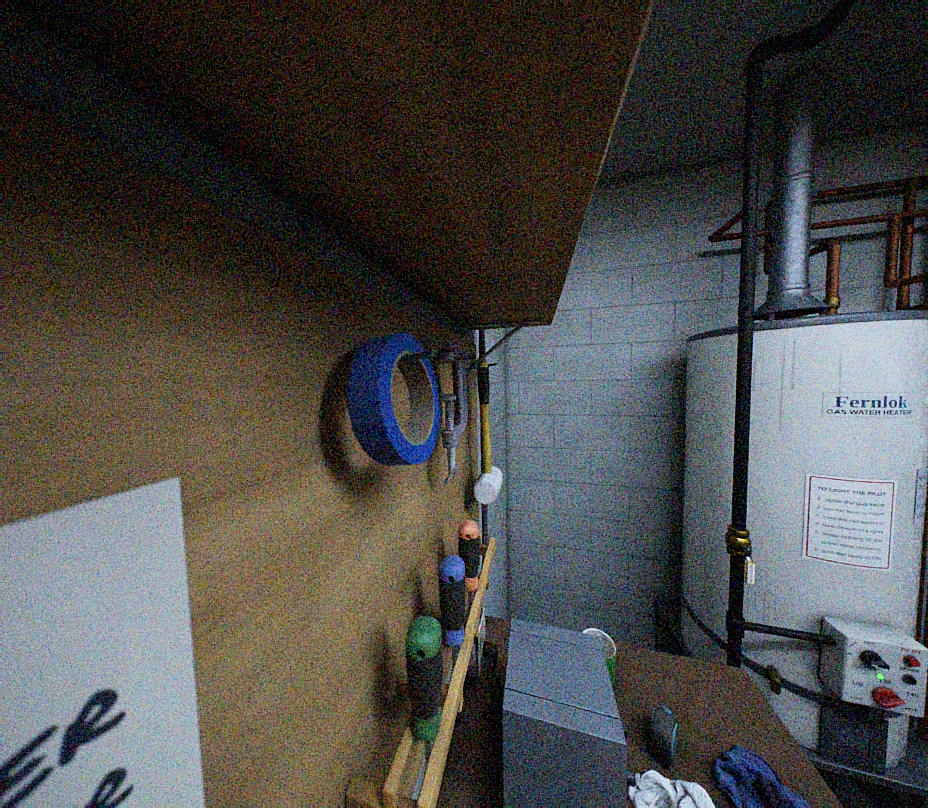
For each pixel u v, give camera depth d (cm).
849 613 80.1
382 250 27.6
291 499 17.8
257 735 15.6
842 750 82.2
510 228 23.9
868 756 80.7
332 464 21.5
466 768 52.6
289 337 17.8
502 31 10.3
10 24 9.4
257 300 15.7
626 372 148.3
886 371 75.1
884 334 74.7
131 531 10.7
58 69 10.3
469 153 15.9
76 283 9.5
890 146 117.5
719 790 49.1
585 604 160.7
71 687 9.3
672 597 148.8
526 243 26.7
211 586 13.4
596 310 150.3
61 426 9.2
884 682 74.0
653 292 143.0
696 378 110.0
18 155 8.5
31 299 8.7
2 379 8.2
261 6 9.5
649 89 98.5
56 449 9.1
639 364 146.5
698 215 136.2
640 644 154.3
